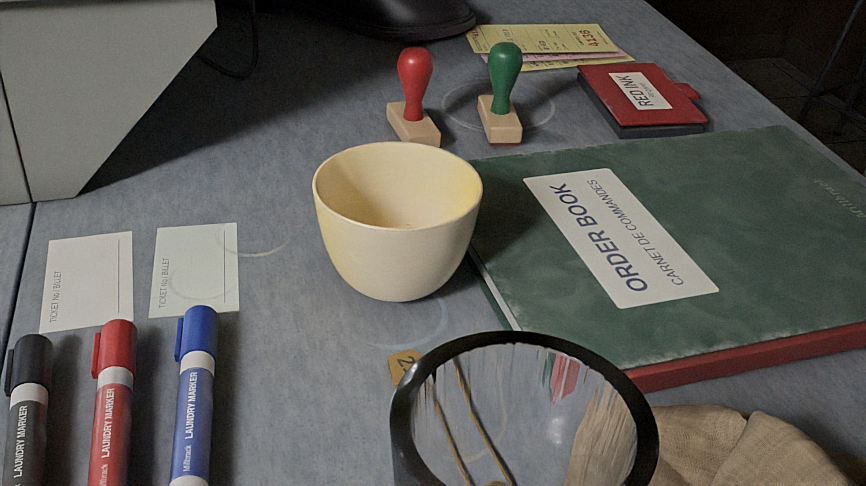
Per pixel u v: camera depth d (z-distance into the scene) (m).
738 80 0.790
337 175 0.508
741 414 0.413
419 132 0.640
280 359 0.460
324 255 0.538
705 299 0.490
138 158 0.624
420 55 0.624
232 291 0.504
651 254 0.524
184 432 0.393
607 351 0.450
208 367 0.432
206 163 0.622
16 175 0.554
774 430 0.374
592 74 0.745
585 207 0.564
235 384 0.443
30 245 0.532
